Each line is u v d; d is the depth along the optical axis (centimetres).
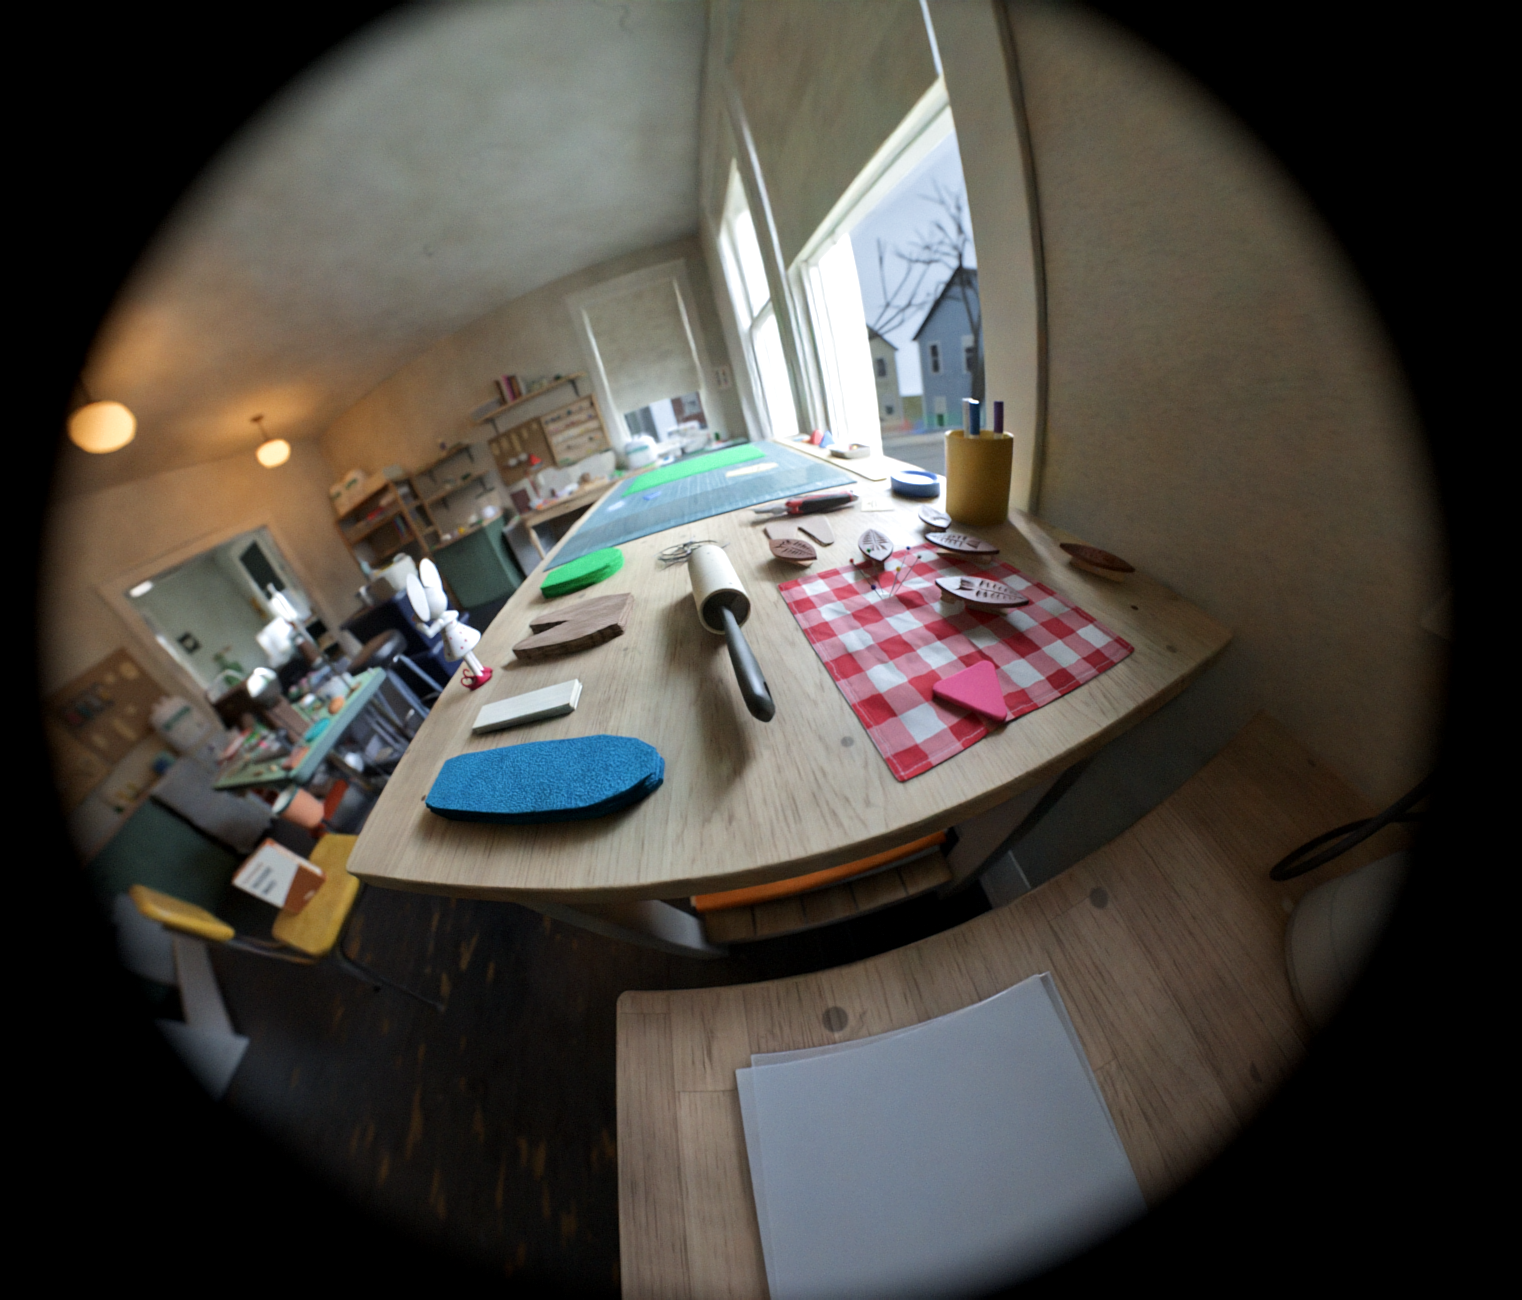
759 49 29.0
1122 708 14.5
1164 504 20.9
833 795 16.9
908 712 19.7
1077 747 14.2
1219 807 10.3
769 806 17.2
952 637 23.5
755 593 35.0
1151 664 15.7
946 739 17.5
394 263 95.6
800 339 105.1
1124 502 25.7
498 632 43.6
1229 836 8.9
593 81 47.5
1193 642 15.2
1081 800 38.8
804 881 61.0
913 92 17.2
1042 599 23.9
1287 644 11.1
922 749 17.4
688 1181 5.4
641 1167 5.8
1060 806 43.8
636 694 26.8
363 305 109.4
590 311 232.2
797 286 92.5
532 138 65.1
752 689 19.8
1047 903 12.0
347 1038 38.2
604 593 44.1
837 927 70.8
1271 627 12.4
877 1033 10.0
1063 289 21.1
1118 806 31.3
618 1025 11.8
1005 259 24.3
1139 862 11.0
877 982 12.0
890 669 22.8
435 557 287.2
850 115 27.8
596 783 18.6
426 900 85.4
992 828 43.3
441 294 149.0
